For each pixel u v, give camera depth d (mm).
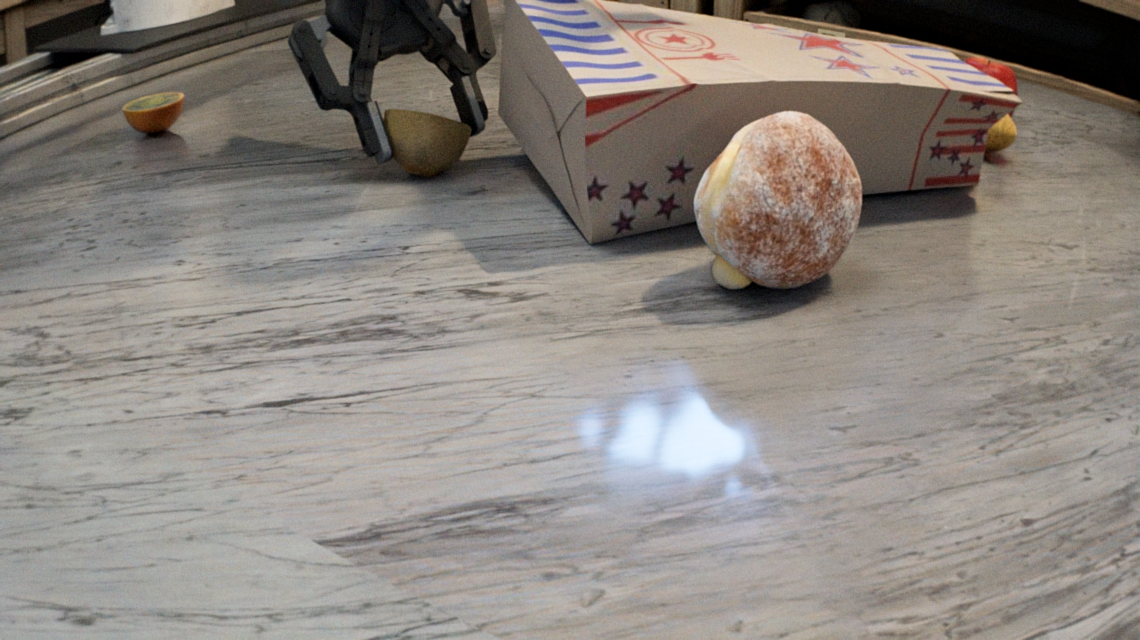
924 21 1512
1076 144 729
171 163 632
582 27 522
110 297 438
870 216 537
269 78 863
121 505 294
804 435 338
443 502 304
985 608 252
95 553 270
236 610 254
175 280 455
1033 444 327
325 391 364
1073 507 291
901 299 439
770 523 294
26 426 332
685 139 476
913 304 434
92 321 414
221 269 466
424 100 761
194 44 954
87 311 424
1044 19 1412
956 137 556
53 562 263
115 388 361
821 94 479
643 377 375
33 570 258
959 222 534
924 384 369
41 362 378
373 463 322
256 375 373
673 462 325
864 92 488
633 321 417
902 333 408
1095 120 829
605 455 328
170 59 924
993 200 574
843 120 502
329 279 454
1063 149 708
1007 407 352
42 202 574
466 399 360
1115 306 436
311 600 261
